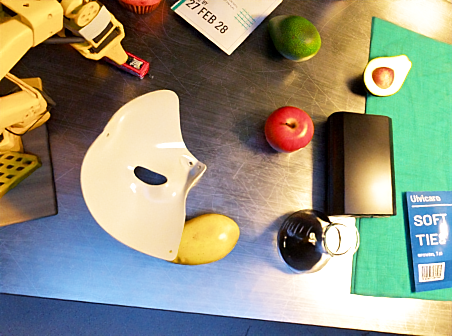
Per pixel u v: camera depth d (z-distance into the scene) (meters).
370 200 0.581
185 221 0.516
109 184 0.436
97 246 0.470
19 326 1.098
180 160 0.518
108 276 0.466
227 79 0.590
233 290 0.518
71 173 0.478
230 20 0.595
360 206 0.572
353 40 0.705
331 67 0.671
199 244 0.471
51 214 0.452
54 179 0.470
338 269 0.583
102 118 0.508
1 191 0.428
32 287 0.436
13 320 1.096
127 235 0.441
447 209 0.659
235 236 0.498
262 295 0.531
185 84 0.563
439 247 0.630
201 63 0.580
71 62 0.510
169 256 0.447
